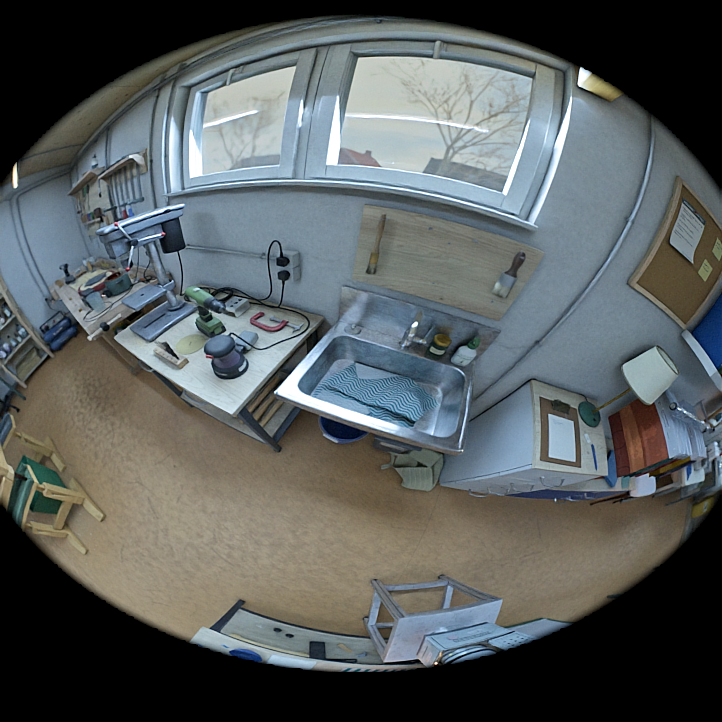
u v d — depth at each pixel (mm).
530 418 702
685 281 232
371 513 982
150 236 556
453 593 488
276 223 692
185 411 1300
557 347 674
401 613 247
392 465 1235
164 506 755
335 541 822
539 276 533
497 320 672
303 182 498
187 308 873
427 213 526
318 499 1022
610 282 426
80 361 1340
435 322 792
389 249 625
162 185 631
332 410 637
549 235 434
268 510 920
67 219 901
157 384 1406
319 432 1362
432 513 989
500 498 1045
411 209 532
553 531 756
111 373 1361
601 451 533
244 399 623
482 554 722
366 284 784
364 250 653
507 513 949
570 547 582
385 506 1022
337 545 802
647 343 460
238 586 450
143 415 1186
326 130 415
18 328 695
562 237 419
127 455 922
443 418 765
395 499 1060
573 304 539
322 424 1188
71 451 719
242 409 669
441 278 639
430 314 774
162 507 745
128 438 1017
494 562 653
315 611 379
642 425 457
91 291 746
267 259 799
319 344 834
